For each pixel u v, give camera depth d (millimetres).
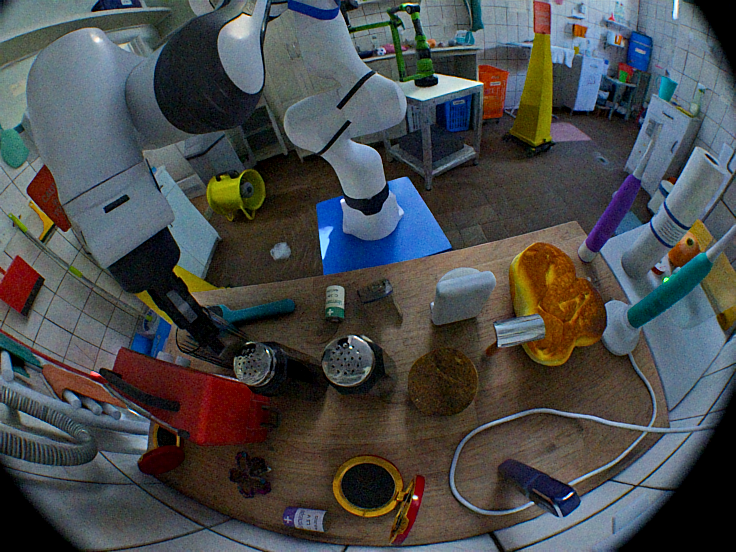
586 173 1283
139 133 145
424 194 1598
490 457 141
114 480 96
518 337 136
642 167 116
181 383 165
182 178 2445
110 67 91
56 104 60
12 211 390
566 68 1631
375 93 369
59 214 457
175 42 94
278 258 1548
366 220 588
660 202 710
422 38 1073
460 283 196
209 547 62
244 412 190
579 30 1202
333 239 667
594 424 109
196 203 2556
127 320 1074
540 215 1198
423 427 187
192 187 2545
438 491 132
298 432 210
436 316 237
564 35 1366
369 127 412
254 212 1931
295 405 235
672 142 546
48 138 65
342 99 374
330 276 355
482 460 142
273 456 191
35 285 483
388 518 121
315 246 1534
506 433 152
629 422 82
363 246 622
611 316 165
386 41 1789
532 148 1514
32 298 451
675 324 120
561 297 186
